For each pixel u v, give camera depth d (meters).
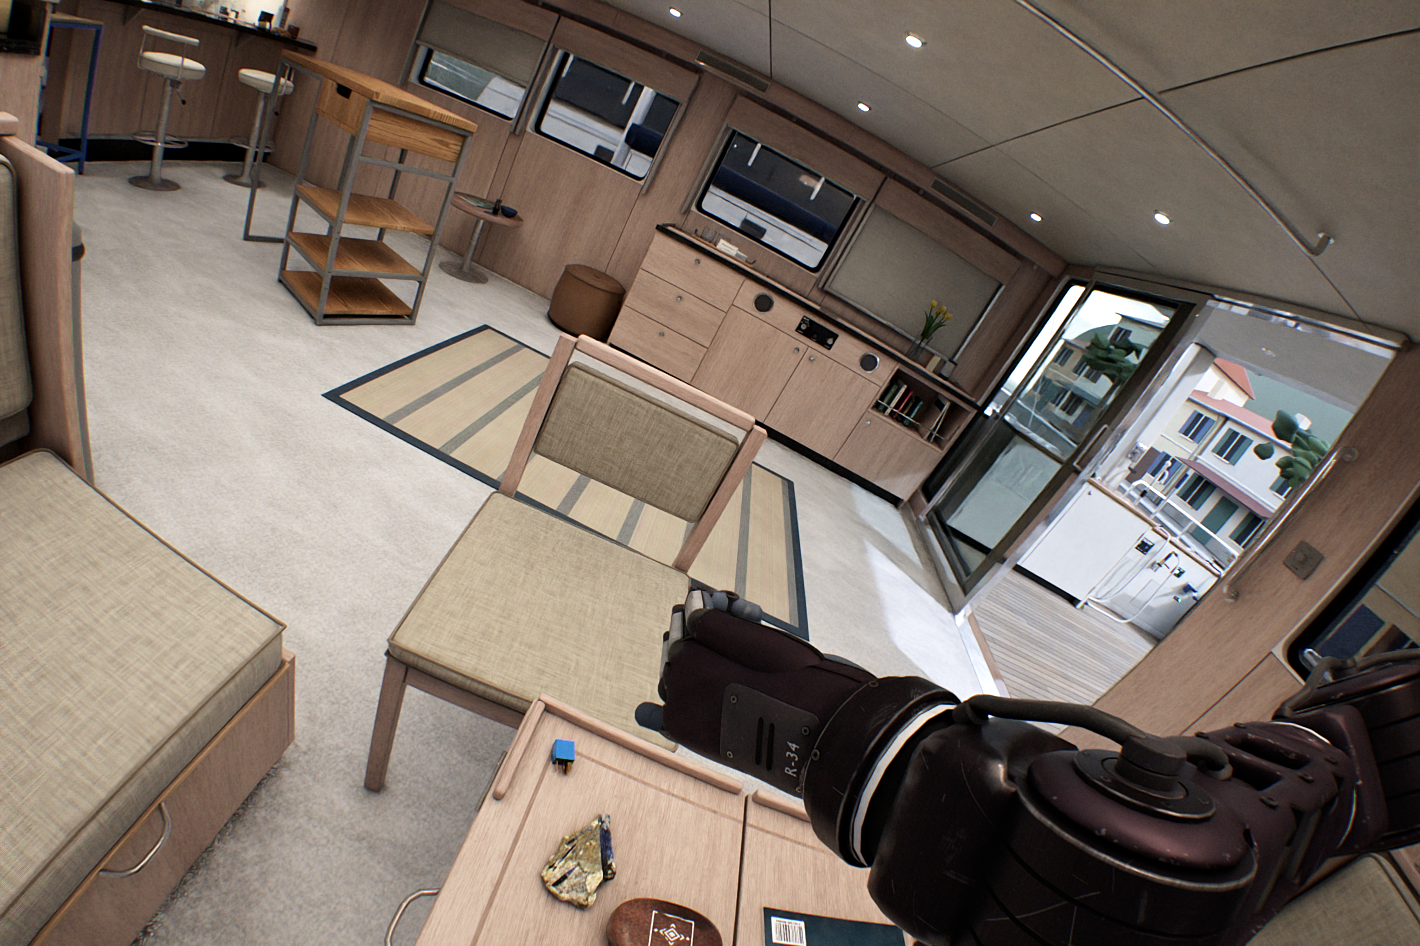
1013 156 2.017
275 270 2.302
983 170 2.434
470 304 3.063
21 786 0.321
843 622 2.107
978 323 3.365
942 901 0.117
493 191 3.521
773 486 2.885
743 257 3.246
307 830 0.763
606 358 0.963
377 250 2.404
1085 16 0.920
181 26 2.317
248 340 1.777
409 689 1.088
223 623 0.586
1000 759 0.122
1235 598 1.302
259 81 2.661
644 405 0.994
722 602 0.254
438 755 1.001
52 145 1.943
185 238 2.129
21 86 0.832
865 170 3.098
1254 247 1.297
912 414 3.311
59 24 1.470
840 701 0.170
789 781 0.179
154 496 1.096
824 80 2.456
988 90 1.582
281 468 1.397
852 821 0.143
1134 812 0.093
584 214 3.509
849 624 2.115
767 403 3.343
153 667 0.494
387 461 1.649
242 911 0.610
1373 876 0.539
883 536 3.038
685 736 0.214
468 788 0.975
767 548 2.311
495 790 0.519
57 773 0.353
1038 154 1.834
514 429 2.160
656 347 3.302
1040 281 3.234
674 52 2.933
